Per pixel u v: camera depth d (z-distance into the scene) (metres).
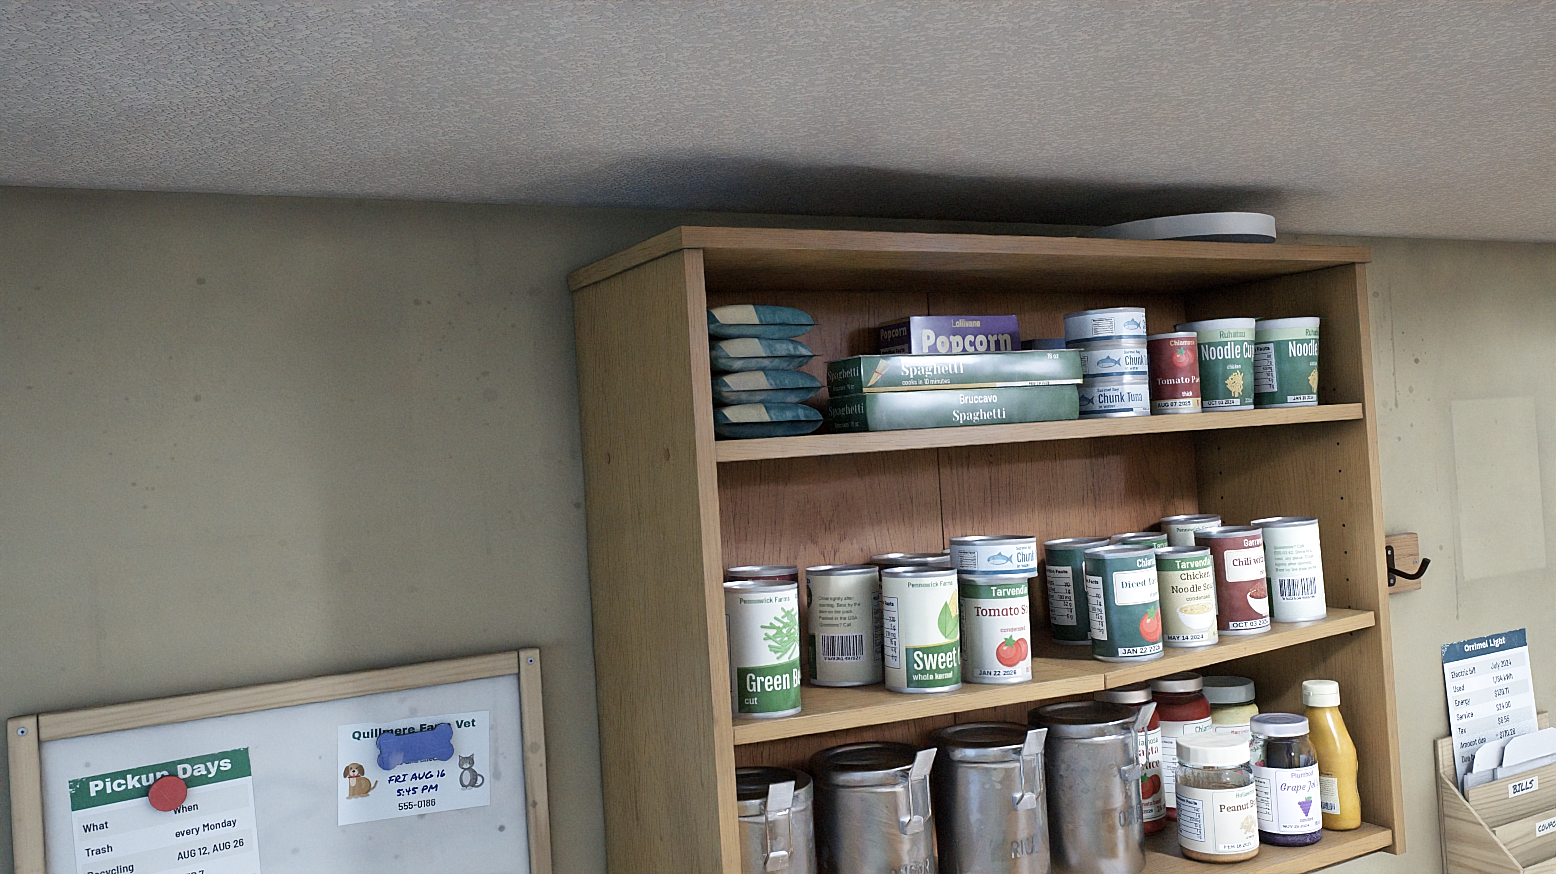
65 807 1.071
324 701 1.173
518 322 1.288
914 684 1.212
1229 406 1.439
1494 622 2.034
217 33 0.746
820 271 1.277
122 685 1.105
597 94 0.921
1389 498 1.924
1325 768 1.491
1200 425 1.364
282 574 1.171
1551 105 1.143
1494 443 2.054
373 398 1.217
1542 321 2.132
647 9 0.752
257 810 1.142
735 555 1.380
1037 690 1.244
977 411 1.248
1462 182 1.511
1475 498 2.024
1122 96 1.019
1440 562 1.975
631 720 1.228
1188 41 0.883
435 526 1.239
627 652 1.228
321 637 1.185
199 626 1.136
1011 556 1.242
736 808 1.078
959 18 0.804
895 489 1.483
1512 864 1.849
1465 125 1.203
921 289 1.486
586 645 1.308
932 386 1.230
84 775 1.079
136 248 1.125
